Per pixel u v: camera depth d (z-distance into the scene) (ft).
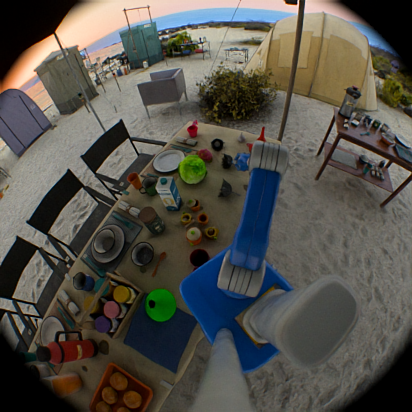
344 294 0.622
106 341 1.921
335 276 0.685
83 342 1.677
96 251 2.545
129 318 2.111
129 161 7.619
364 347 2.863
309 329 0.572
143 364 1.750
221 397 0.267
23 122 10.067
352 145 7.183
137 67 19.985
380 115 9.323
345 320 0.558
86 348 1.632
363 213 5.112
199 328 2.028
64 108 13.414
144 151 7.893
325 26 6.388
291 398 2.570
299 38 3.363
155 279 2.441
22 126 10.131
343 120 4.464
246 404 0.253
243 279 1.310
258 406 2.583
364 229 4.785
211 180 3.374
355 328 3.242
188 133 4.333
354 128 4.214
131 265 2.580
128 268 2.555
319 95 9.783
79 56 11.031
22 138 10.592
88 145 9.136
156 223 2.580
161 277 2.453
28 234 5.925
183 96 11.175
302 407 2.351
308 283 4.207
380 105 10.523
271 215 1.281
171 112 9.863
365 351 2.788
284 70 9.712
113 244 2.604
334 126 8.143
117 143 4.713
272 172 1.274
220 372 0.426
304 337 0.558
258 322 1.057
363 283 3.872
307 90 9.976
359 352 2.829
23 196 7.557
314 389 2.582
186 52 18.158
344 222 5.038
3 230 6.260
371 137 3.964
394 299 3.324
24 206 7.038
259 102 9.044
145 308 2.187
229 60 17.280
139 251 2.641
